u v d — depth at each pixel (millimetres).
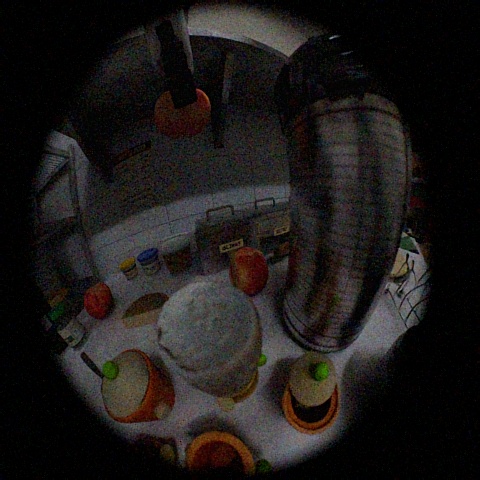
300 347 112
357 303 54
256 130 447
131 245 405
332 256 69
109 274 382
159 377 63
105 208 318
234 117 402
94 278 305
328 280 74
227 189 486
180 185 423
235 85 254
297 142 77
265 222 336
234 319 55
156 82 152
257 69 178
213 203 484
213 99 305
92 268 305
